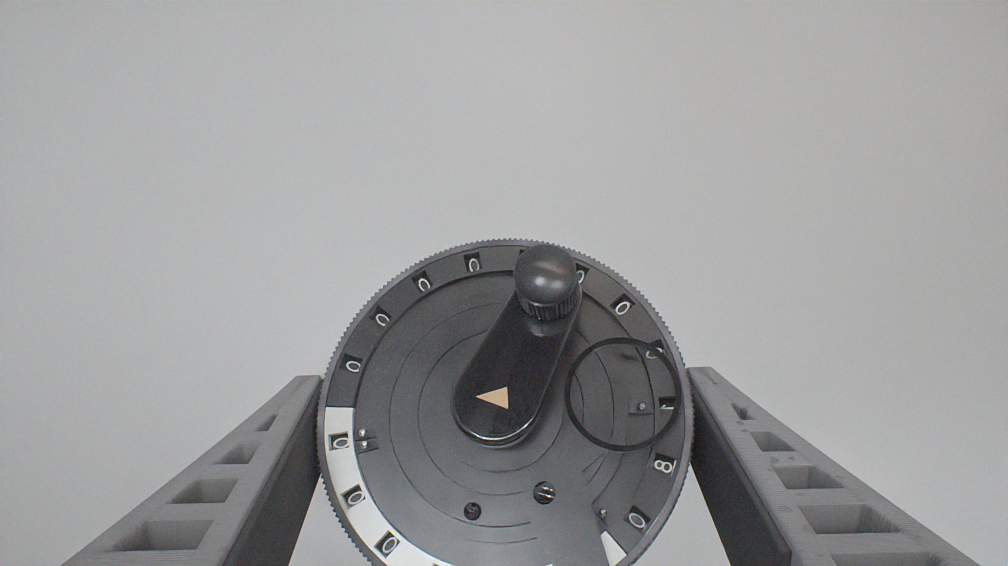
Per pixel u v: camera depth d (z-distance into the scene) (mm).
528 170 280
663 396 116
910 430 259
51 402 270
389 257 276
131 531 89
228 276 276
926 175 275
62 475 265
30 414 269
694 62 286
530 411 110
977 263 269
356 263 276
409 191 280
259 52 292
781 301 269
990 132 278
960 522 253
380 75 289
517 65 288
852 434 259
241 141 286
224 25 295
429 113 286
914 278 269
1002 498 254
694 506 257
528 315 114
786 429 109
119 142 287
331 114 287
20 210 283
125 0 298
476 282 126
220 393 269
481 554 112
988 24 285
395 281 126
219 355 271
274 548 99
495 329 114
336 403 121
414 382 119
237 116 288
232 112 288
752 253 272
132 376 271
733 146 280
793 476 101
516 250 126
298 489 111
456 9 293
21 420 269
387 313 127
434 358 120
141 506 93
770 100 282
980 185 274
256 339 272
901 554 83
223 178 283
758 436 109
